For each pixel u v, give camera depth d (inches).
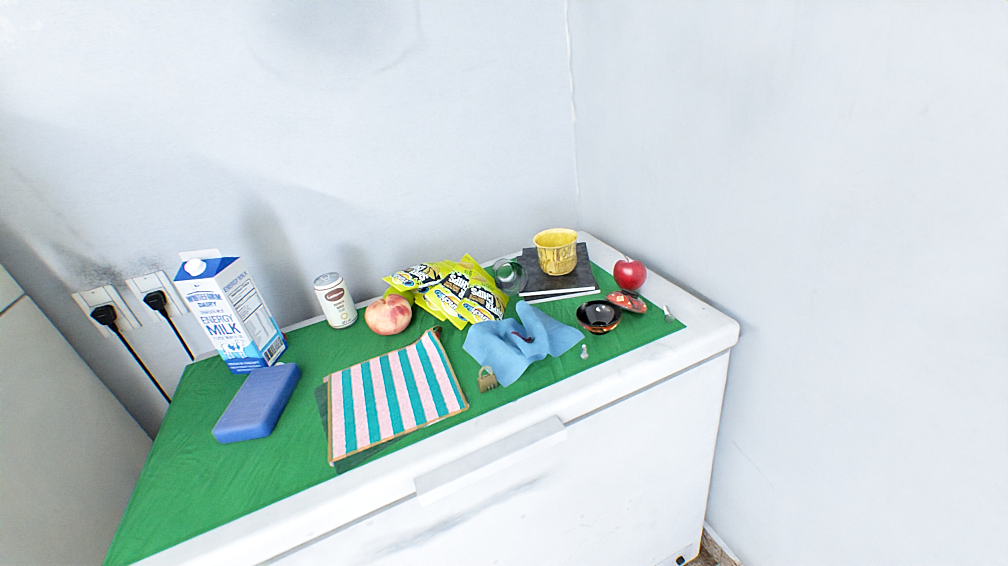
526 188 48.39
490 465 24.63
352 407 28.72
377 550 26.16
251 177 37.46
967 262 19.50
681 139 33.20
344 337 36.75
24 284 34.46
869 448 26.88
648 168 37.90
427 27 37.84
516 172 47.08
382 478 24.02
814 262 26.32
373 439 26.04
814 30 22.25
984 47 16.89
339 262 43.67
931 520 24.73
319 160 38.98
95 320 37.18
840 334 26.25
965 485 22.50
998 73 16.77
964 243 19.38
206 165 35.82
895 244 21.94
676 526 41.51
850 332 25.62
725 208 31.37
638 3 32.84
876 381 25.11
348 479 24.22
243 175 37.16
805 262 26.87
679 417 33.24
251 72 34.37
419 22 37.44
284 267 41.77
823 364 27.99
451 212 46.10
